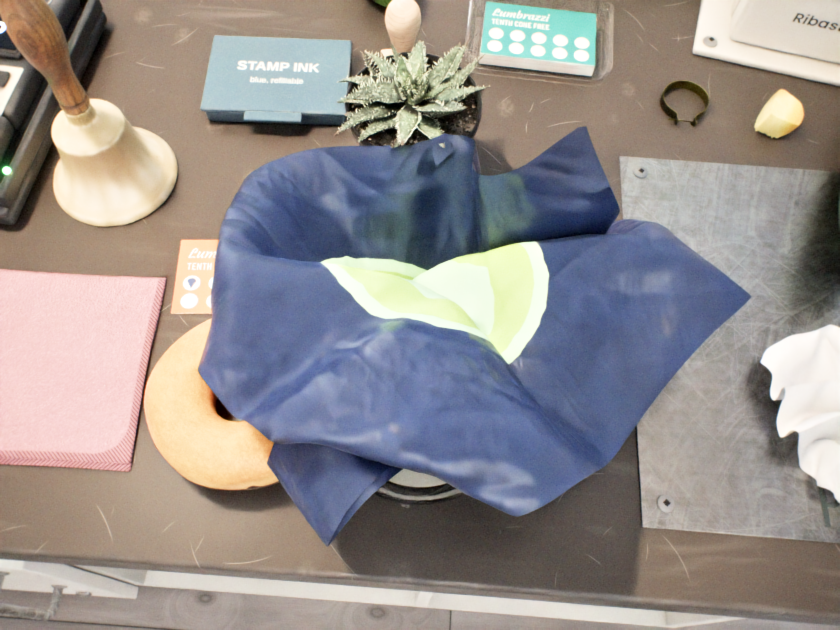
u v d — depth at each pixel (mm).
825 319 468
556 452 312
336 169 442
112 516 404
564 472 307
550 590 394
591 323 387
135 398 430
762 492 418
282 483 354
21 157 474
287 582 1135
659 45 570
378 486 320
